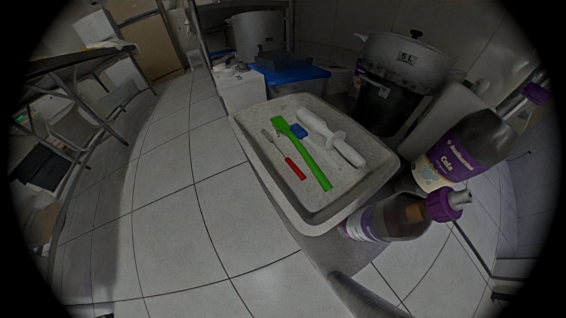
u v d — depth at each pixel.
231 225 0.423
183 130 0.758
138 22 0.730
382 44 0.184
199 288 0.260
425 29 0.187
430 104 0.223
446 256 0.251
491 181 0.406
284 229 0.419
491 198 0.335
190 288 0.254
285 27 0.674
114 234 0.313
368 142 0.294
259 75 0.331
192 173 0.557
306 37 0.667
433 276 0.219
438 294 0.164
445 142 0.137
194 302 0.222
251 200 0.486
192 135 0.721
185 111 0.915
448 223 0.337
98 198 0.411
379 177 0.222
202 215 0.439
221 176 0.549
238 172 0.562
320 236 0.224
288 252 0.367
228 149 0.642
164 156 0.625
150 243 0.333
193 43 1.858
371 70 0.251
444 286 0.175
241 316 0.212
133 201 0.440
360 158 0.269
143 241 0.331
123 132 0.843
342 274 0.155
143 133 0.787
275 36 0.464
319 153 0.333
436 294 0.168
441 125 0.187
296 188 0.286
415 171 0.206
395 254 0.317
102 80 1.013
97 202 0.394
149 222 0.390
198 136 0.712
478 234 0.250
